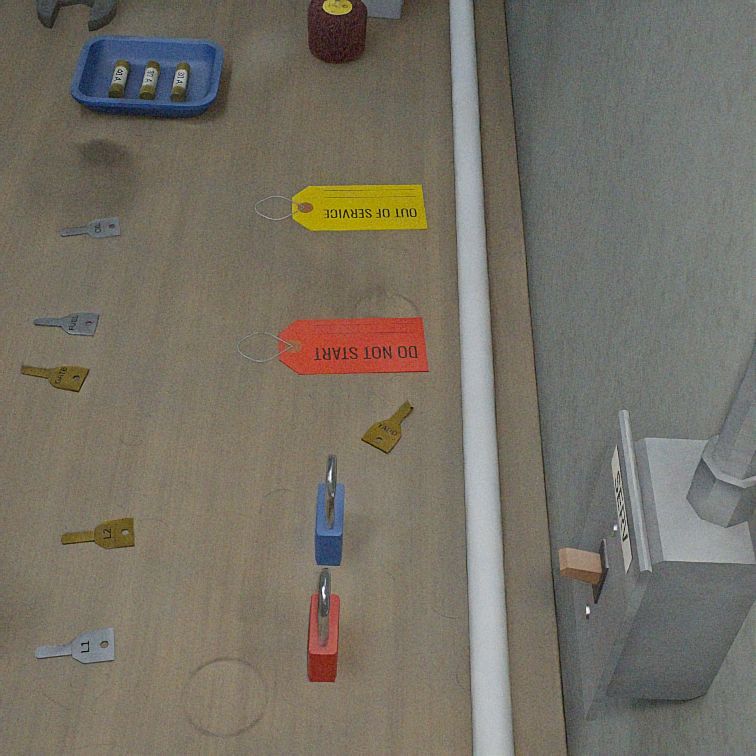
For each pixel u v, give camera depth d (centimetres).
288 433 95.8
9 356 99.8
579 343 82.3
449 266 108.6
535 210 105.7
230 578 87.1
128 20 131.1
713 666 48.6
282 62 127.3
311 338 102.2
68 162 115.7
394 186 115.1
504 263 109.2
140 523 89.8
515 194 115.3
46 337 101.3
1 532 88.9
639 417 64.2
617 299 70.8
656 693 50.4
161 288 105.4
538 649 84.5
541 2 107.5
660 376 60.1
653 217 63.0
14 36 128.4
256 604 85.9
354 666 83.1
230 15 132.4
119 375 98.9
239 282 106.3
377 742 79.7
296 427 96.2
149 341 101.4
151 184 114.1
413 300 105.7
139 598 85.8
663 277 60.4
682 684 49.8
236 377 99.3
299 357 100.8
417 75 126.8
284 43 129.5
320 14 124.7
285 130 120.1
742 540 43.7
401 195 114.3
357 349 101.6
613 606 46.2
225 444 94.8
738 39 49.8
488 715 78.4
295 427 96.2
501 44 131.0
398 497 92.3
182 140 118.4
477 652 81.7
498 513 89.1
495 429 94.5
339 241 110.1
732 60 50.5
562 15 95.5
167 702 80.9
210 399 97.7
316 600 81.7
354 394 98.6
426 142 119.7
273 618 85.2
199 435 95.3
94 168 115.3
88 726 79.6
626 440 45.7
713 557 43.2
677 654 48.0
